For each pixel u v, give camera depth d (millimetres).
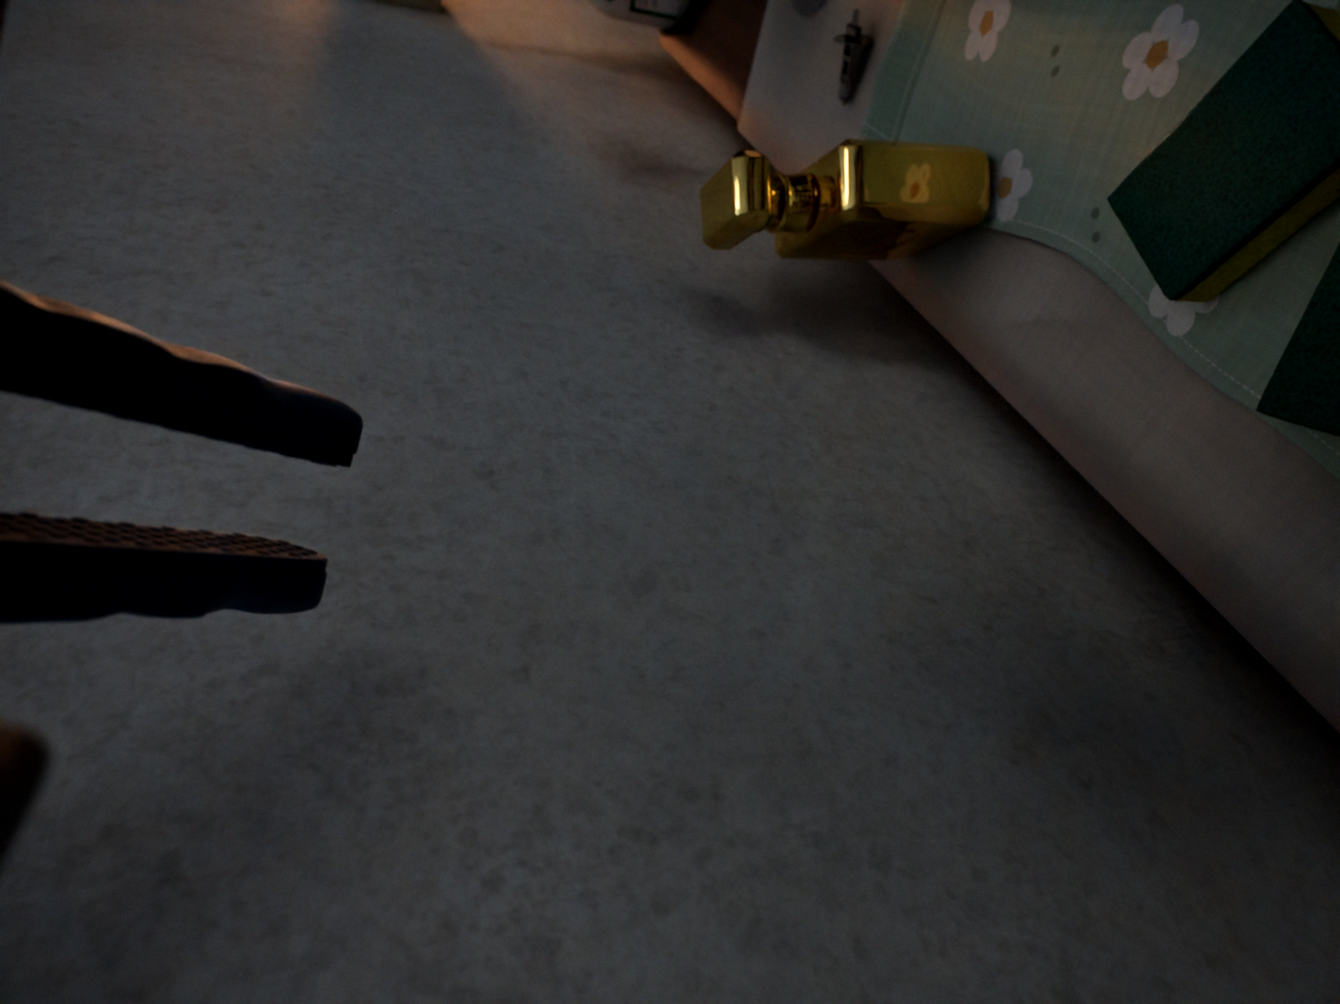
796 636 267
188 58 522
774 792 221
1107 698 280
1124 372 338
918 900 207
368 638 226
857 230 389
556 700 226
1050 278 370
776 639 263
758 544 297
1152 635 312
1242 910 228
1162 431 325
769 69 594
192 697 201
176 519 242
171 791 184
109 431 262
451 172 485
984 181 386
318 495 263
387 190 446
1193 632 320
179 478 254
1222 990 209
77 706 193
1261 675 310
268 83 522
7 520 117
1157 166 291
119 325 116
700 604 267
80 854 170
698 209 538
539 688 228
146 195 379
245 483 259
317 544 247
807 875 205
